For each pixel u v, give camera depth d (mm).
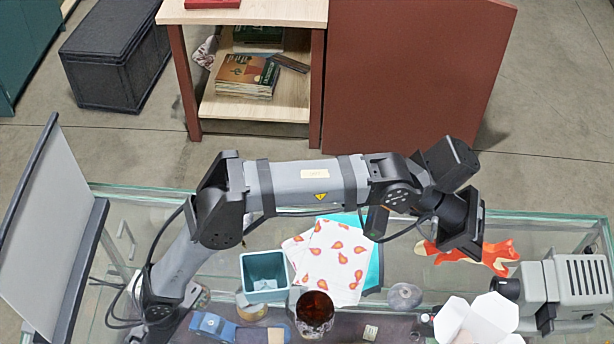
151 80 2779
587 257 911
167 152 2517
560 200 2334
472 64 1979
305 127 2618
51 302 919
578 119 2689
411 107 2206
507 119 2671
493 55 1928
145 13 2561
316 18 1904
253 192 666
